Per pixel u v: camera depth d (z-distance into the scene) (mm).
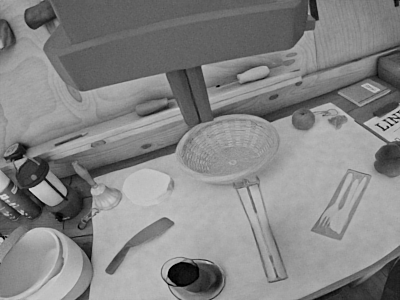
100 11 77
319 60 742
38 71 530
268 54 673
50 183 497
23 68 511
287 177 540
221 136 689
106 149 694
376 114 622
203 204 528
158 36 88
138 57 93
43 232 381
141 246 451
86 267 361
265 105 753
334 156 555
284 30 95
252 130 661
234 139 683
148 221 511
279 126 705
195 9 85
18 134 596
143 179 609
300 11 95
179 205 538
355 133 599
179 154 580
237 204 508
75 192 585
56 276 293
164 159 693
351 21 694
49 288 279
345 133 610
